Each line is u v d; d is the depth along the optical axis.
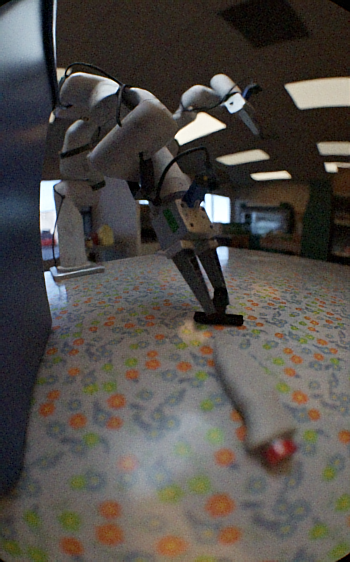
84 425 0.112
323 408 0.106
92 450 0.092
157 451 0.096
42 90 0.109
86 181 0.558
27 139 0.124
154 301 0.363
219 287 0.274
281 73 0.880
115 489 0.065
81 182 0.540
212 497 0.060
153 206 0.273
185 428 0.115
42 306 0.217
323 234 1.680
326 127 1.563
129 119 0.187
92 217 2.878
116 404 0.137
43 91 0.113
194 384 0.161
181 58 0.928
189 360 0.196
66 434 0.100
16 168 0.119
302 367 0.162
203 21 0.422
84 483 0.065
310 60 0.526
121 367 0.184
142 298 0.379
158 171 0.261
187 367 0.185
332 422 0.089
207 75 1.174
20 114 0.090
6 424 0.068
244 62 0.872
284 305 0.321
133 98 0.204
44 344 0.199
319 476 0.052
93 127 0.409
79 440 0.098
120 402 0.139
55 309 0.323
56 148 2.641
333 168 2.966
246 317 0.287
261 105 1.585
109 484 0.068
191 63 0.998
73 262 0.577
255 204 5.766
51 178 3.104
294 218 5.351
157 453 0.095
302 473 0.060
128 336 0.244
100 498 0.057
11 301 0.126
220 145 3.133
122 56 0.846
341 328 0.219
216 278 0.283
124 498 0.060
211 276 0.289
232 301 0.352
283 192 5.429
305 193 4.830
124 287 0.450
